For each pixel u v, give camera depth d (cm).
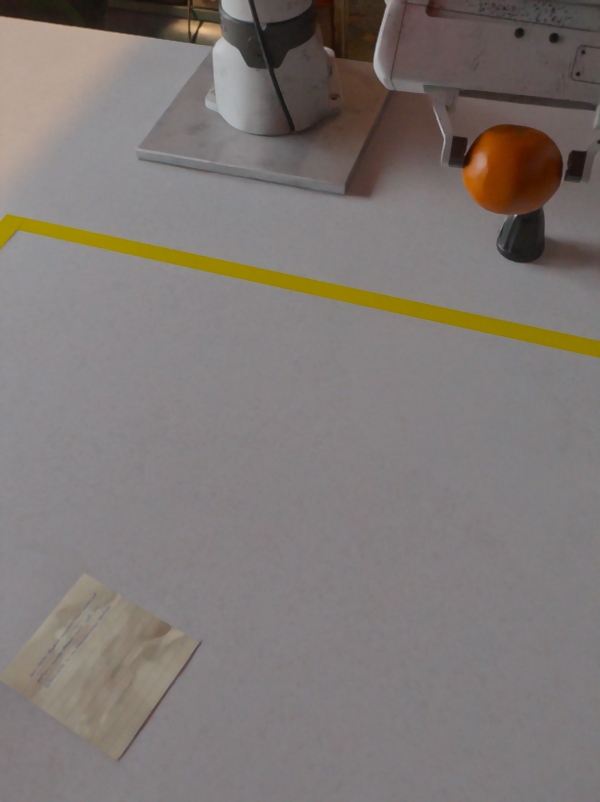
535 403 78.2
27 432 78.2
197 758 59.1
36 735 60.5
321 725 60.2
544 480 72.8
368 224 95.5
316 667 62.9
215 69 104.3
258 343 84.3
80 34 126.1
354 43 297.8
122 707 61.5
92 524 71.6
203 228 96.1
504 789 57.1
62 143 108.0
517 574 67.2
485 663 62.7
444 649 63.5
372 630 64.6
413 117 108.9
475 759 58.4
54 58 121.8
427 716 60.4
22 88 116.9
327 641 64.2
